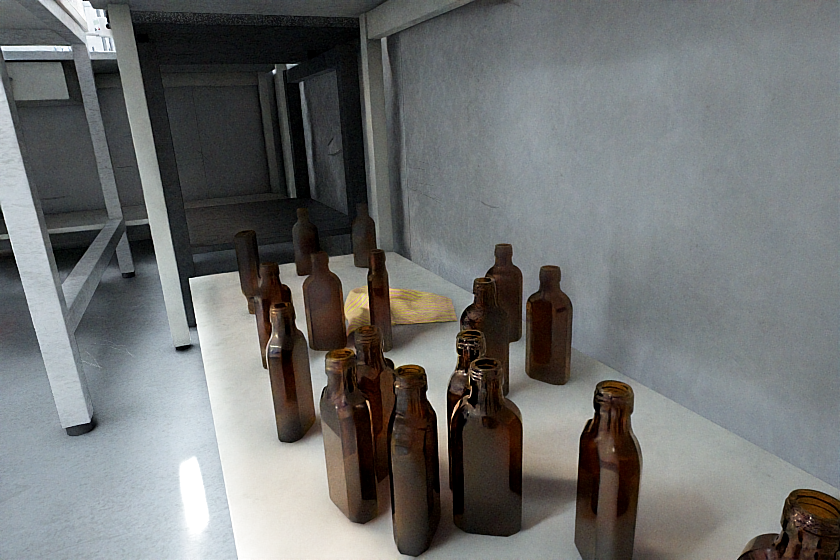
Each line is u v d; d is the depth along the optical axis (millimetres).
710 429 611
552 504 506
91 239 2596
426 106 1240
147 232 2690
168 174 1351
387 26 1198
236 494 540
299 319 1009
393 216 1544
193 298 1161
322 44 1663
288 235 1520
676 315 693
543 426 631
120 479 845
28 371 1244
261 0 1121
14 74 1864
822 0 487
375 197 1438
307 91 2188
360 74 1599
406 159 1398
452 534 475
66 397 948
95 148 1845
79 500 801
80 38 1659
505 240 1030
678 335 695
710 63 595
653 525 475
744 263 597
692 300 667
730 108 582
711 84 597
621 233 756
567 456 575
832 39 485
